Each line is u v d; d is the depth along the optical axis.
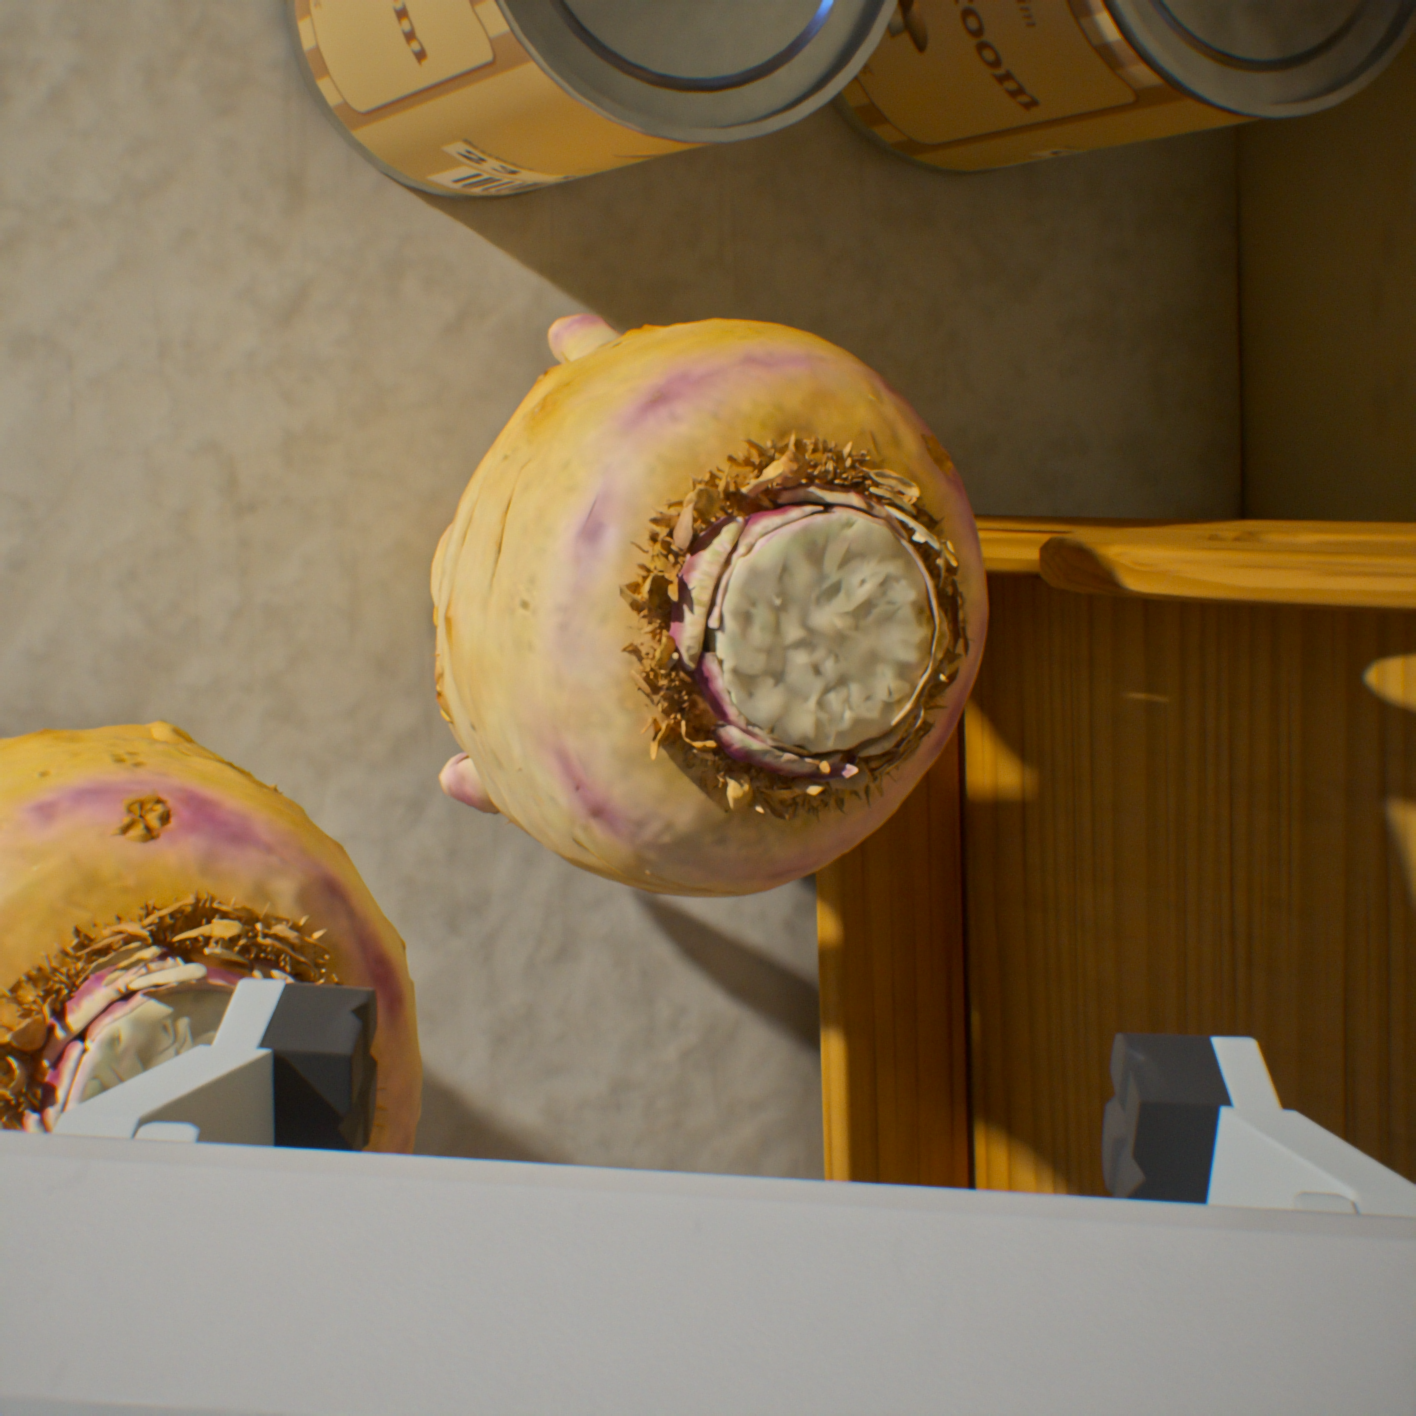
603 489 0.367
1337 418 0.543
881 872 0.526
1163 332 0.563
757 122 0.398
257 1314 0.197
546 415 0.383
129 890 0.338
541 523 0.372
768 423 0.371
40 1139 0.220
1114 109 0.455
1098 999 0.517
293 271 0.482
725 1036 0.534
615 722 0.367
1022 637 0.524
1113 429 0.560
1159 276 0.562
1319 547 0.393
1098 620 0.507
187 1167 0.215
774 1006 0.538
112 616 0.474
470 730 0.397
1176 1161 0.253
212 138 0.474
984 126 0.491
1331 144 0.538
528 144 0.426
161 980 0.327
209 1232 0.207
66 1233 0.206
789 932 0.538
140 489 0.474
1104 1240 0.211
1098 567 0.423
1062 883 0.522
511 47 0.390
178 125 0.472
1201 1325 0.201
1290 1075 0.480
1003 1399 0.191
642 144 0.406
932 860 0.536
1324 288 0.544
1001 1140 0.543
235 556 0.483
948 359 0.542
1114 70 0.440
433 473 0.497
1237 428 0.574
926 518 0.382
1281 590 0.389
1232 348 0.571
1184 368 0.566
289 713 0.490
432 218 0.493
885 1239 0.210
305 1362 0.192
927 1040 0.538
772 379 0.374
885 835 0.527
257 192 0.478
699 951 0.530
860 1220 0.212
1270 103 0.442
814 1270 0.205
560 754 0.373
